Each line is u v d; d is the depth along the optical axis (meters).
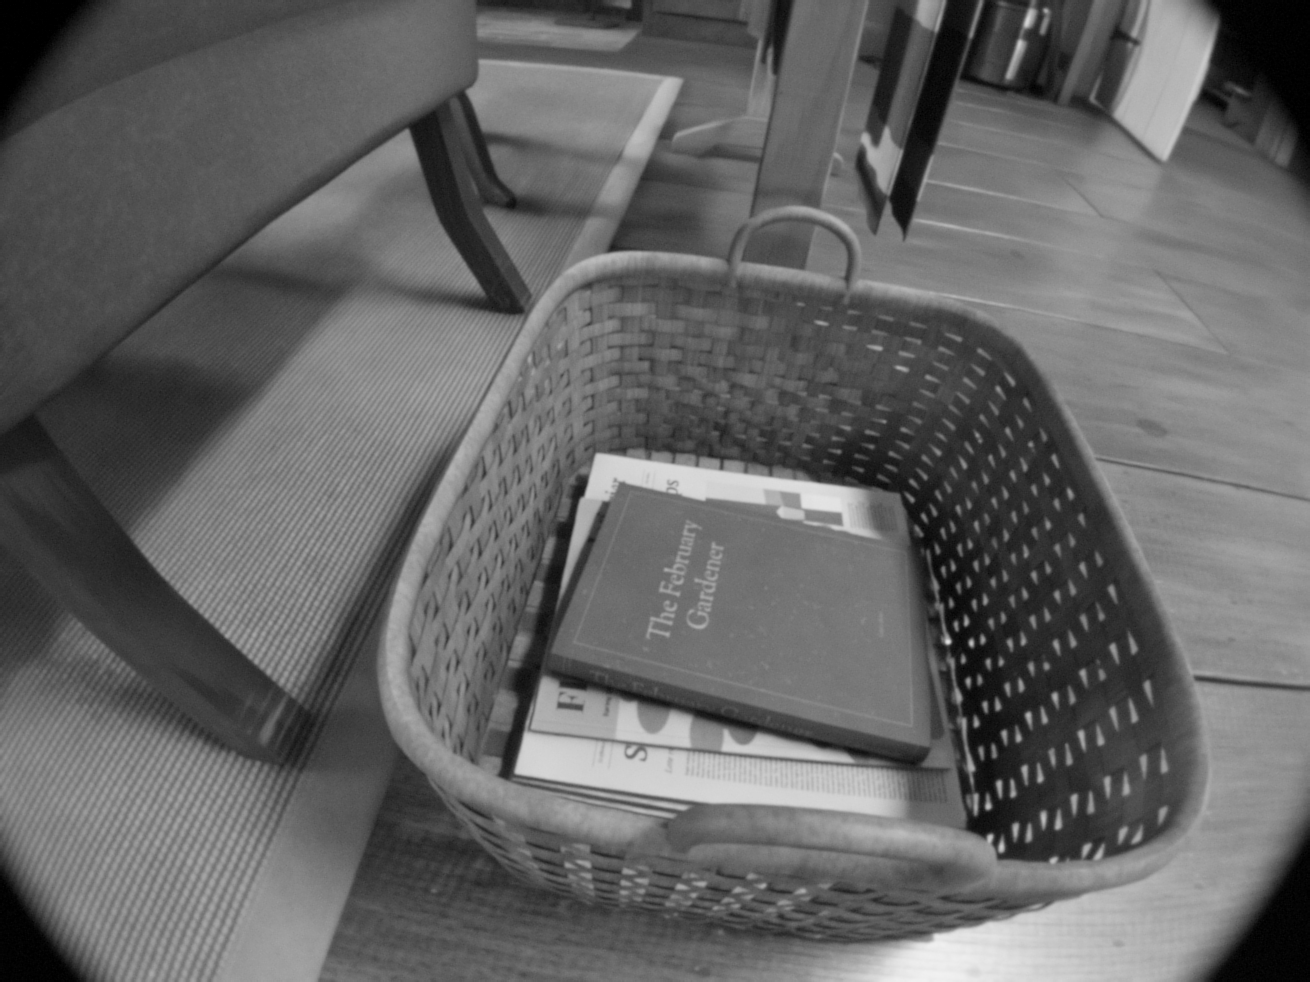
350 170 1.116
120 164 0.248
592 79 1.720
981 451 0.505
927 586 0.543
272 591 0.484
